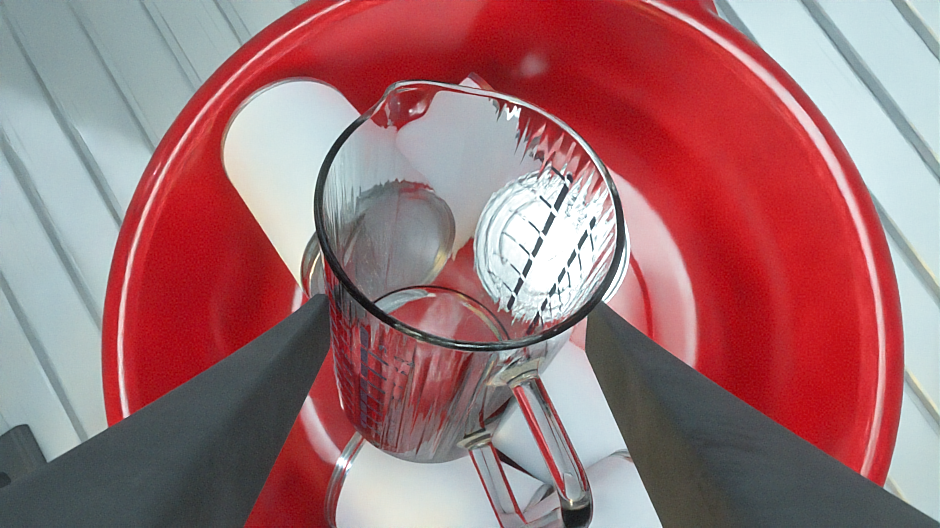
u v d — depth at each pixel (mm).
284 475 408
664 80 354
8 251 479
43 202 481
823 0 448
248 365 121
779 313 360
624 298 434
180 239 349
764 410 363
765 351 373
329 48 348
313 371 156
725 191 380
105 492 79
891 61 439
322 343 166
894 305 291
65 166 483
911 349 419
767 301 371
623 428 134
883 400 286
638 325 431
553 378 358
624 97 390
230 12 498
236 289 409
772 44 448
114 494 79
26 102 491
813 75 443
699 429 98
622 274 327
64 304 471
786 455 91
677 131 383
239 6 485
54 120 487
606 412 353
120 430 95
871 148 434
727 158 361
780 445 93
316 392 447
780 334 359
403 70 393
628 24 330
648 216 440
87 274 472
